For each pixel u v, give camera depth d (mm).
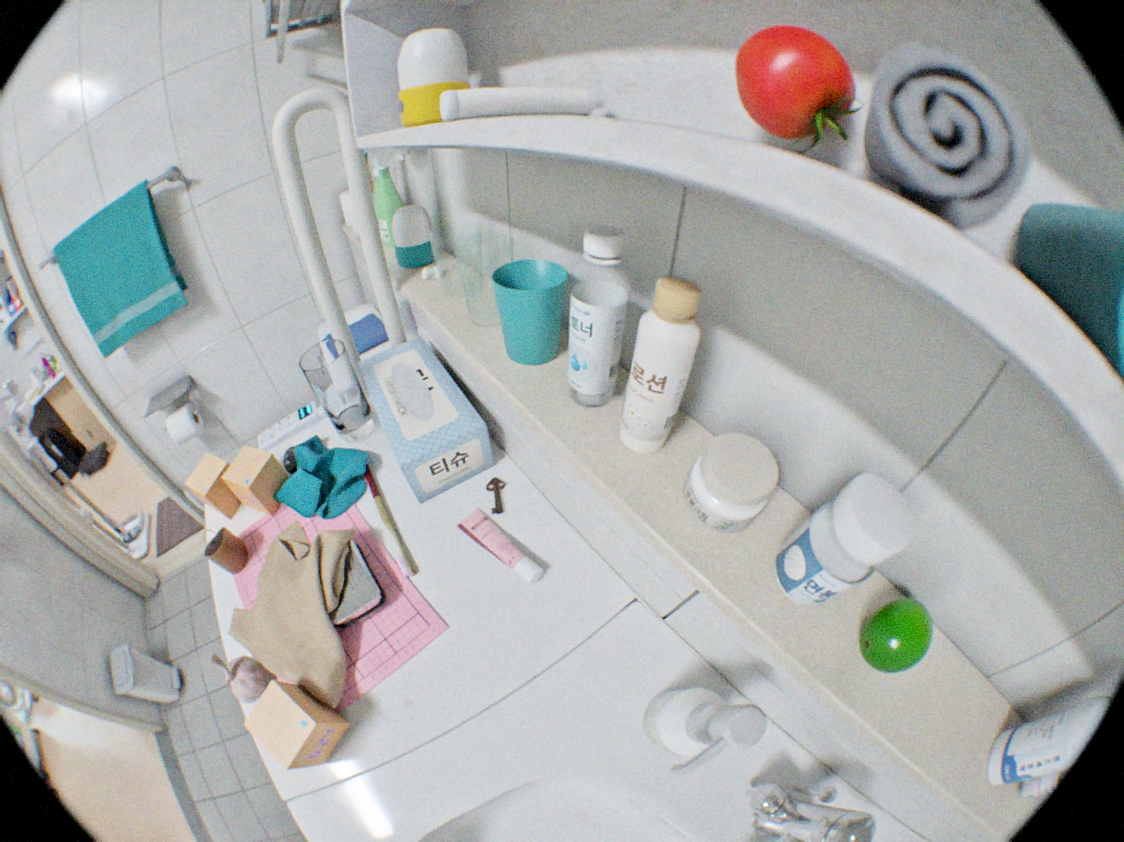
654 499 278
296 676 245
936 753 77
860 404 194
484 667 308
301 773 186
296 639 281
